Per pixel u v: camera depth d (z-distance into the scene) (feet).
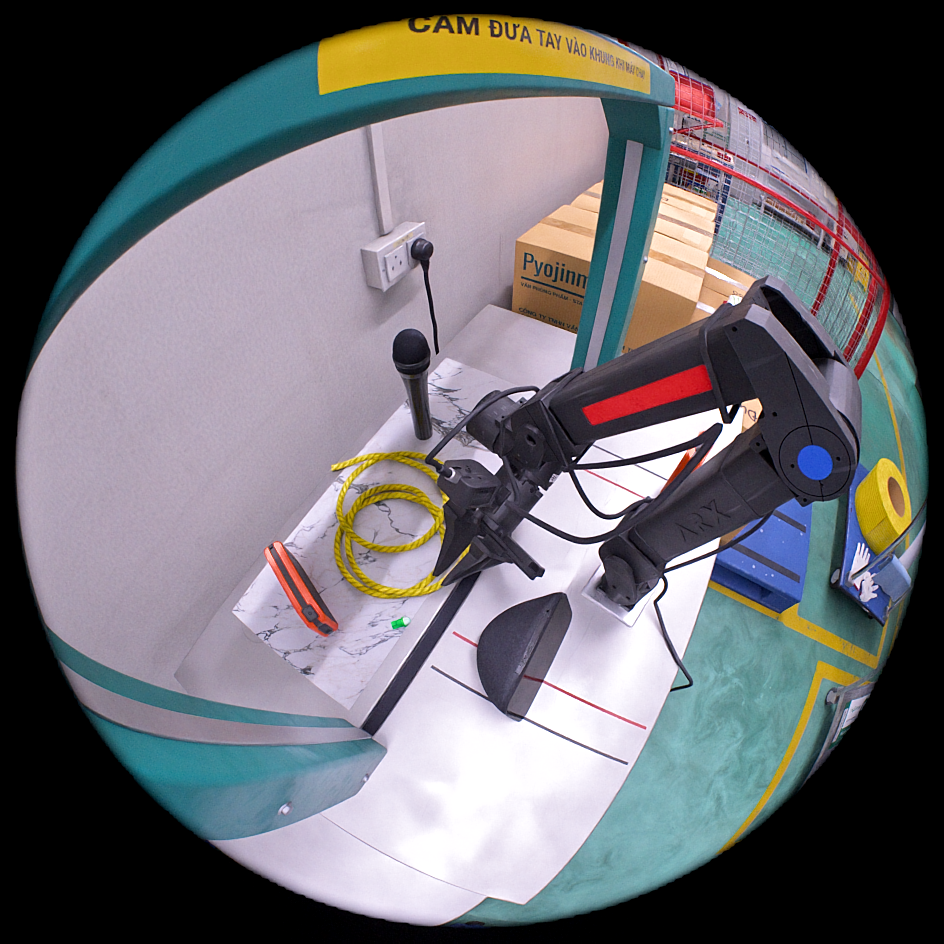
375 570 1.744
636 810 2.794
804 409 0.536
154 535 1.430
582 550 1.785
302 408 2.034
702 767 2.955
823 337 0.589
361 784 1.182
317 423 2.196
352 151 1.430
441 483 1.316
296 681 1.468
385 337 2.396
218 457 1.646
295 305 1.673
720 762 2.944
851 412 0.511
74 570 1.015
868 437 5.276
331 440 2.377
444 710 1.424
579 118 3.086
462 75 0.229
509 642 1.353
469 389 2.319
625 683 1.454
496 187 2.597
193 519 1.626
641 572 1.296
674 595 1.647
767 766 2.746
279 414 1.900
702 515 0.955
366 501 1.897
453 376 2.379
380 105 0.197
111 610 1.251
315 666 1.505
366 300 2.085
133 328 1.010
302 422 2.080
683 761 3.035
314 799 0.750
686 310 2.347
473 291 3.082
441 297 2.727
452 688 1.473
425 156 1.834
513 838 1.113
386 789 1.235
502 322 2.669
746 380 0.652
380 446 2.109
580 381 1.085
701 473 0.981
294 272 1.569
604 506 1.903
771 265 8.763
